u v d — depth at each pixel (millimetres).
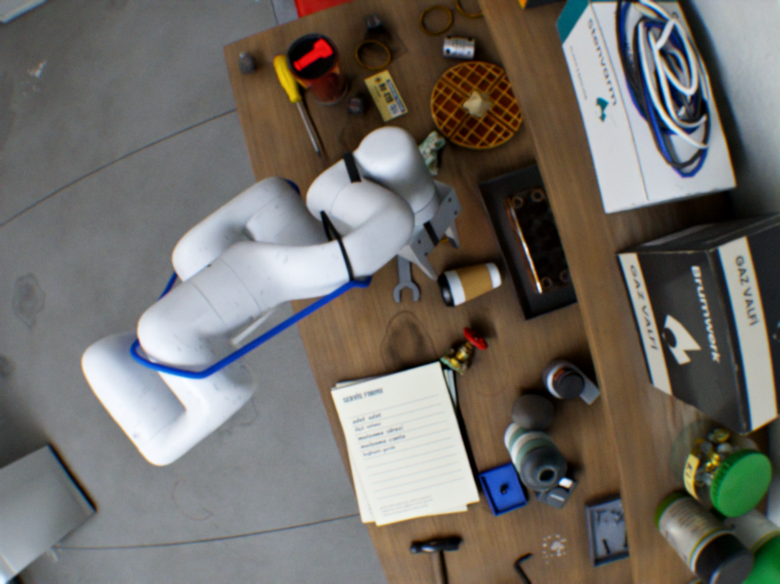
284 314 1908
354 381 1006
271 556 1973
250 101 994
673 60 410
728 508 422
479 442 1015
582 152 526
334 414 1023
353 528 1948
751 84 402
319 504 1948
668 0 405
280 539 1965
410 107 982
